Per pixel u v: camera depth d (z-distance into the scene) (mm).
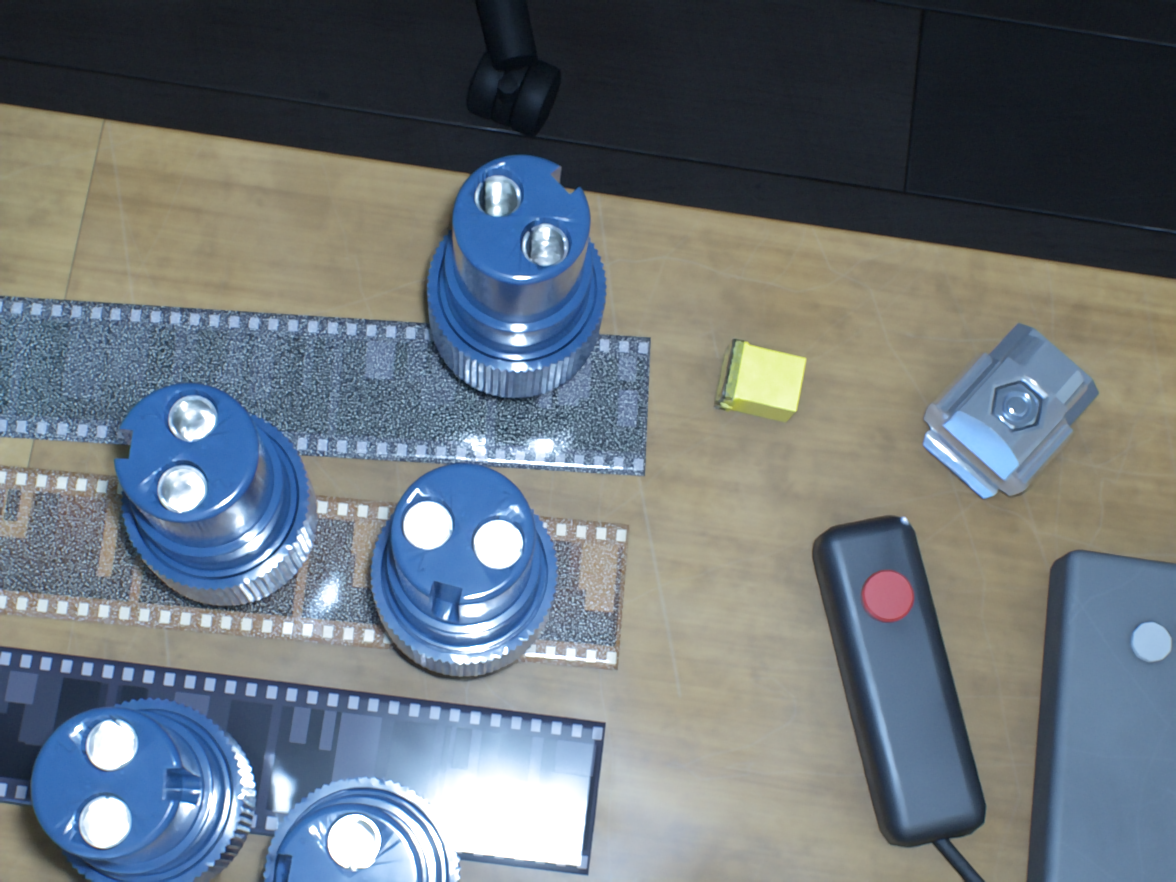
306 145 1262
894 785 417
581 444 449
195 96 1266
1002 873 429
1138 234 1279
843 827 430
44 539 436
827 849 428
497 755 429
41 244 454
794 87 1292
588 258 396
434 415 448
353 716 430
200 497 381
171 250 455
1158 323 465
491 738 430
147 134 462
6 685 427
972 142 1289
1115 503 452
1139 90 1306
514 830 425
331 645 434
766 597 442
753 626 440
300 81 1273
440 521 369
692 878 425
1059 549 449
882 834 430
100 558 435
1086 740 420
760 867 427
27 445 441
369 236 459
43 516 437
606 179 1268
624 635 438
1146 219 1282
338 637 434
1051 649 433
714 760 432
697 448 450
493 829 425
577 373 453
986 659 441
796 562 445
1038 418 428
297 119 1266
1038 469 431
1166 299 466
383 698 431
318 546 439
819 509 448
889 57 1302
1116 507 452
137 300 452
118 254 454
